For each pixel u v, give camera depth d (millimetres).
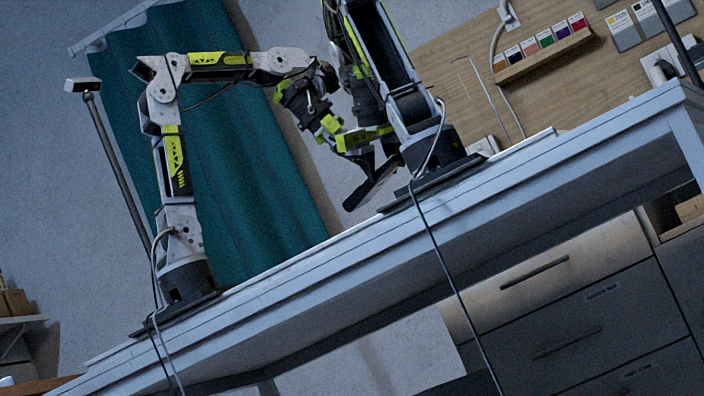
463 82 3547
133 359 2263
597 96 3413
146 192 3848
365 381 3679
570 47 3402
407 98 2166
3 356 3924
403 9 3656
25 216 4106
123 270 3970
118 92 3913
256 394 3801
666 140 2240
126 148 3871
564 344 2923
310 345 3061
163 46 3768
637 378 2905
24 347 4054
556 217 2646
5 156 4139
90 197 4018
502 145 3505
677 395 2871
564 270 2971
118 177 2954
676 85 1906
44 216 4079
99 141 4009
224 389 2930
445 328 3597
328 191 3729
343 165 3714
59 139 4063
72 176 4043
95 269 4007
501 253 2861
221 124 3746
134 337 2276
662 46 3352
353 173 3702
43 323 4076
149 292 3936
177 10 3824
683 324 2870
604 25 3408
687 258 2869
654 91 1919
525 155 1995
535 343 2992
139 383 2270
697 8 3319
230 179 3691
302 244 3694
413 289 2819
